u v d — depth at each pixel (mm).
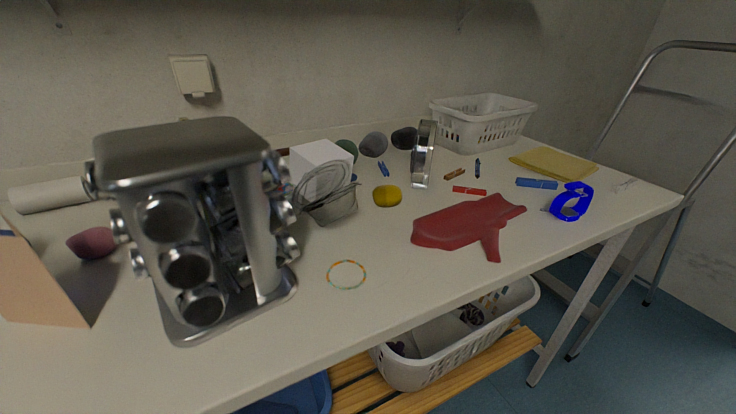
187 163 276
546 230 572
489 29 965
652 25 1343
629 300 1569
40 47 548
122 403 304
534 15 1019
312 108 830
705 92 1262
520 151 905
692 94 1296
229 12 646
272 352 354
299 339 369
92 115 627
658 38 1348
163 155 289
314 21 728
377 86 886
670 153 1402
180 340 345
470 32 939
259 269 373
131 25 588
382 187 613
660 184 1460
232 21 656
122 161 276
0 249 307
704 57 1242
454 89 1019
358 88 862
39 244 500
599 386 1196
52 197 562
